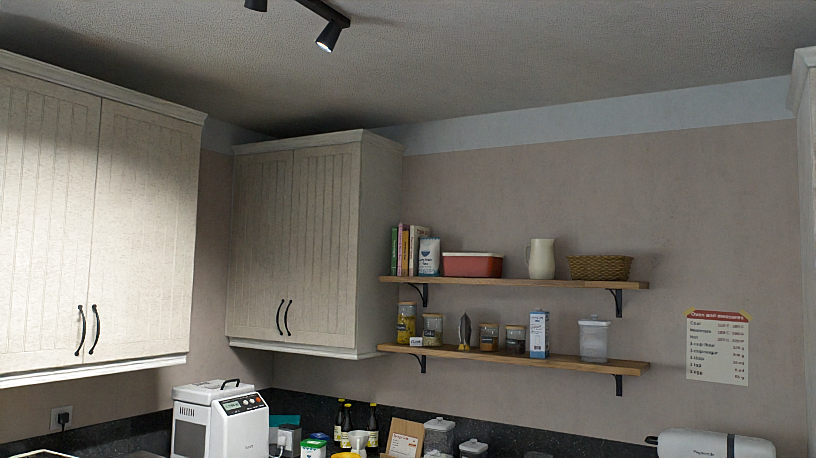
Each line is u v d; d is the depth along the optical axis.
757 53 2.022
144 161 2.283
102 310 2.123
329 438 3.036
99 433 2.474
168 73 2.376
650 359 2.377
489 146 2.820
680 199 2.373
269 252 2.973
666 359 2.347
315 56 2.151
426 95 2.579
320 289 2.790
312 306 2.802
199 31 1.953
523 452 2.590
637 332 2.411
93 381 2.472
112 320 2.156
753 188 2.247
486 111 2.803
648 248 2.418
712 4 1.677
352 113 2.894
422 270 2.750
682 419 2.299
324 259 2.791
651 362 2.374
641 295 2.415
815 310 1.675
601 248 2.513
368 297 2.769
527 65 2.189
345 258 2.729
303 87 2.511
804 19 1.756
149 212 2.297
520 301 2.673
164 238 2.354
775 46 1.959
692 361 2.299
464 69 2.247
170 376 2.796
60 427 2.343
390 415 2.946
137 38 2.025
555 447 2.522
